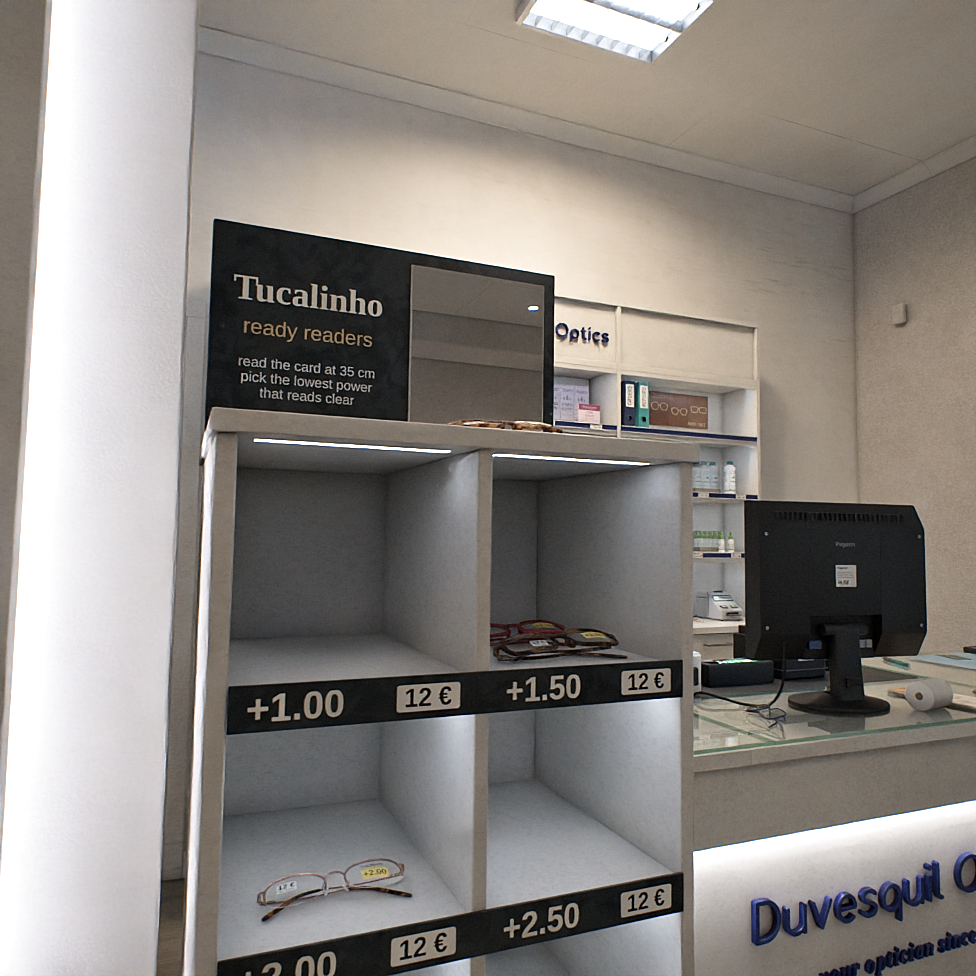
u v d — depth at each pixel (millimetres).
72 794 708
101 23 758
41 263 724
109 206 751
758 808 1281
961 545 3653
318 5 2792
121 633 732
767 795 1290
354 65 3142
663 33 2835
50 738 704
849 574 1563
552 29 2818
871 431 4156
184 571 2819
